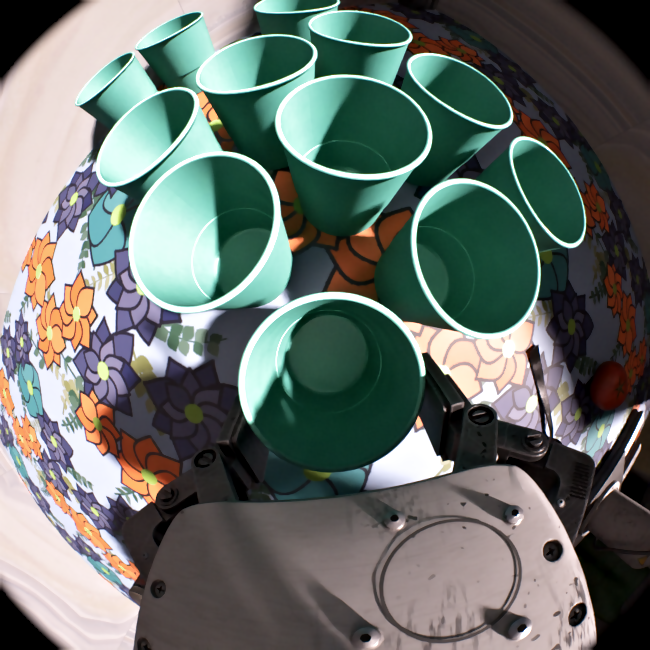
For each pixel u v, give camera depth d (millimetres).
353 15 82
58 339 188
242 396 95
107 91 84
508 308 110
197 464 77
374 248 189
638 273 195
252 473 90
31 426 195
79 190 175
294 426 126
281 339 154
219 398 195
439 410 83
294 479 201
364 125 125
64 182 169
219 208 140
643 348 205
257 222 171
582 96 111
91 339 189
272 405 125
